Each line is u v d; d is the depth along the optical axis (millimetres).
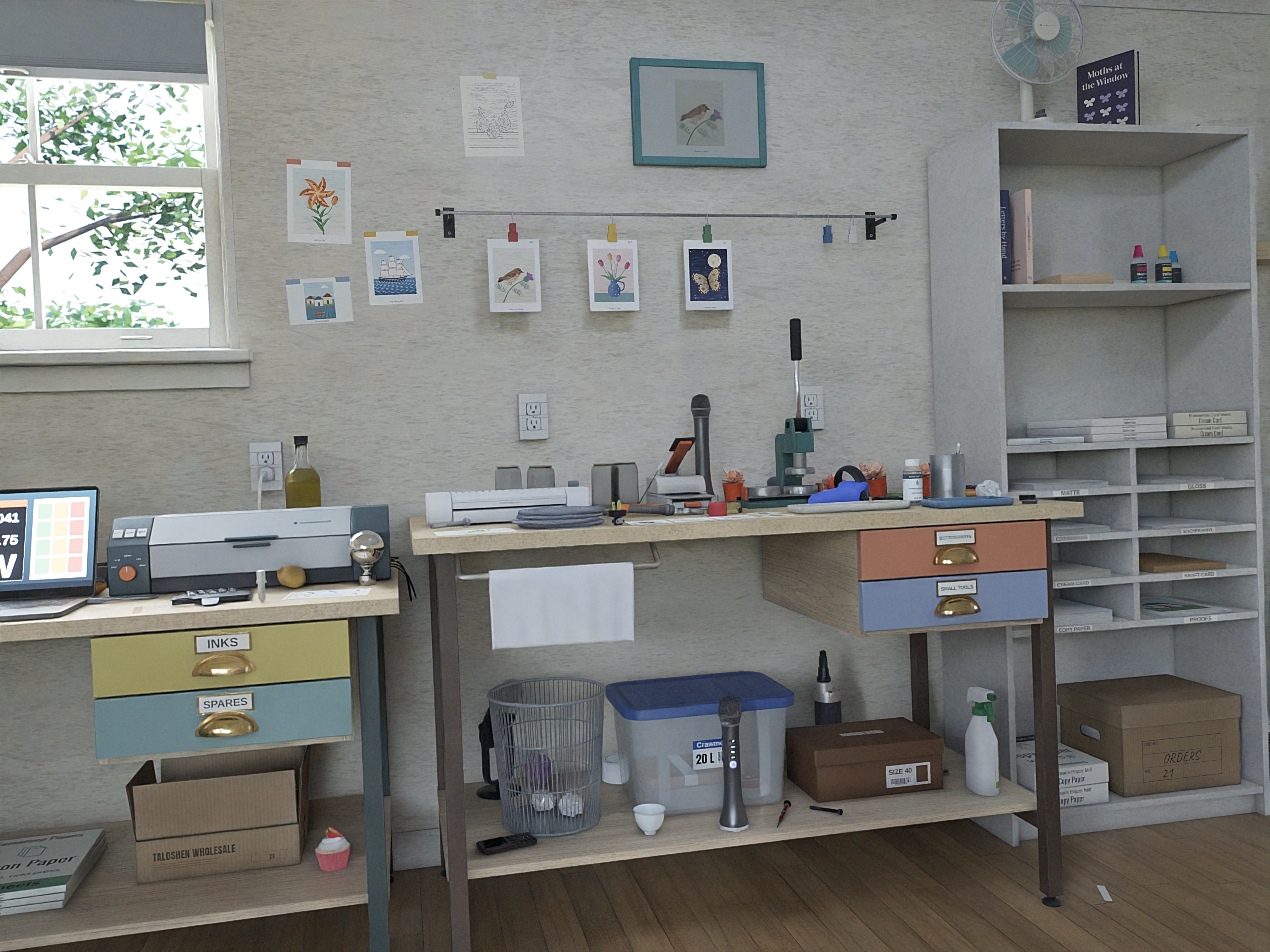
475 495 2249
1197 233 2928
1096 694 2851
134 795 2061
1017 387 2964
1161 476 2897
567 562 2716
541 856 2132
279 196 2552
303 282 2566
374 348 2605
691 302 2693
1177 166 2992
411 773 2640
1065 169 2984
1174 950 2094
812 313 2849
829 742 2438
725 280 2712
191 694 1820
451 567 2010
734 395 2806
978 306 2680
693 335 2779
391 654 2625
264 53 2540
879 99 2880
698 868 2569
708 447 2674
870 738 2458
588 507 2160
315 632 1862
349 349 2592
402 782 2636
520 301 2600
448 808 2016
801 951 2138
